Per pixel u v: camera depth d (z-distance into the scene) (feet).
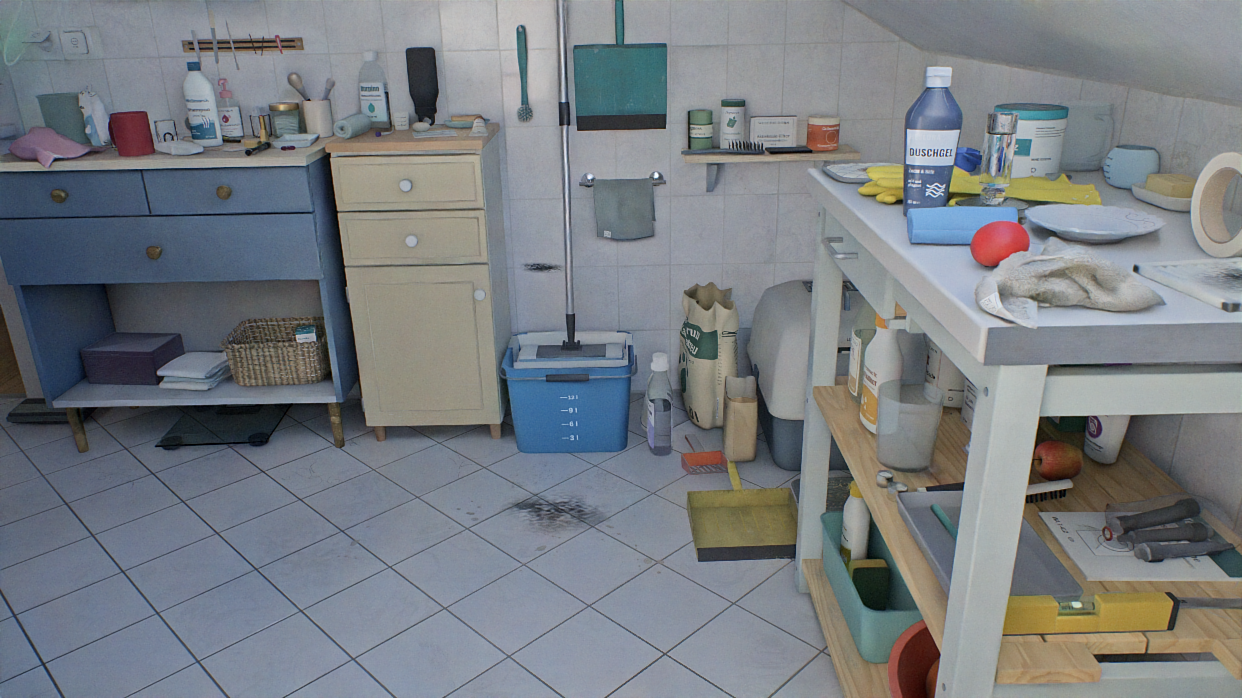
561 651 5.474
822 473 5.619
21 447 8.191
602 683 5.210
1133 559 3.661
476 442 8.094
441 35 7.819
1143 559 3.655
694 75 7.939
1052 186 4.124
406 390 7.829
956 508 4.059
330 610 5.891
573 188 8.308
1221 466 4.056
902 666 4.393
